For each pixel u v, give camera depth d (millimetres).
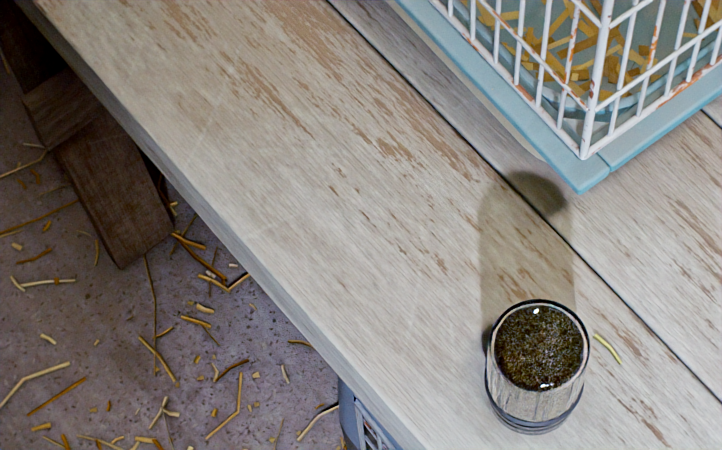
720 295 676
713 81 623
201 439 1487
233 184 702
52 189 1602
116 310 1544
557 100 620
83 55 733
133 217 1519
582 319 672
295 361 1519
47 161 1616
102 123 1416
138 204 1513
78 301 1549
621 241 688
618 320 671
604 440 649
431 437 651
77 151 1416
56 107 1302
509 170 703
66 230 1582
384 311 675
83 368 1519
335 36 734
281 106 718
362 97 720
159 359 1519
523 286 679
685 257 684
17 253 1572
